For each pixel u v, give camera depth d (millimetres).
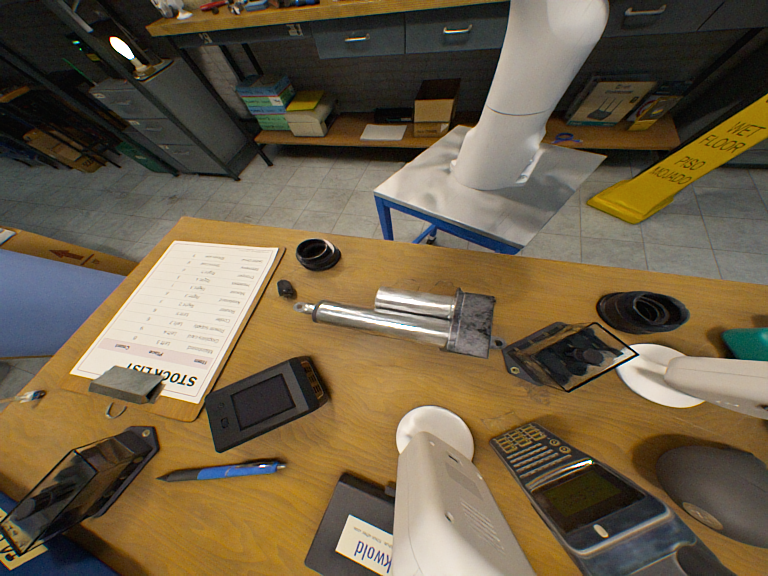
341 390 208
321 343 231
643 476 159
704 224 1000
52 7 739
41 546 169
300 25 786
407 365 211
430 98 1196
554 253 1022
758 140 675
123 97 1061
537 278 235
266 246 297
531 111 279
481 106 1293
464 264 253
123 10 1189
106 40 988
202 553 168
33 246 768
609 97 976
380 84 1288
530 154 344
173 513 181
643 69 939
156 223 1454
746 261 906
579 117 1079
